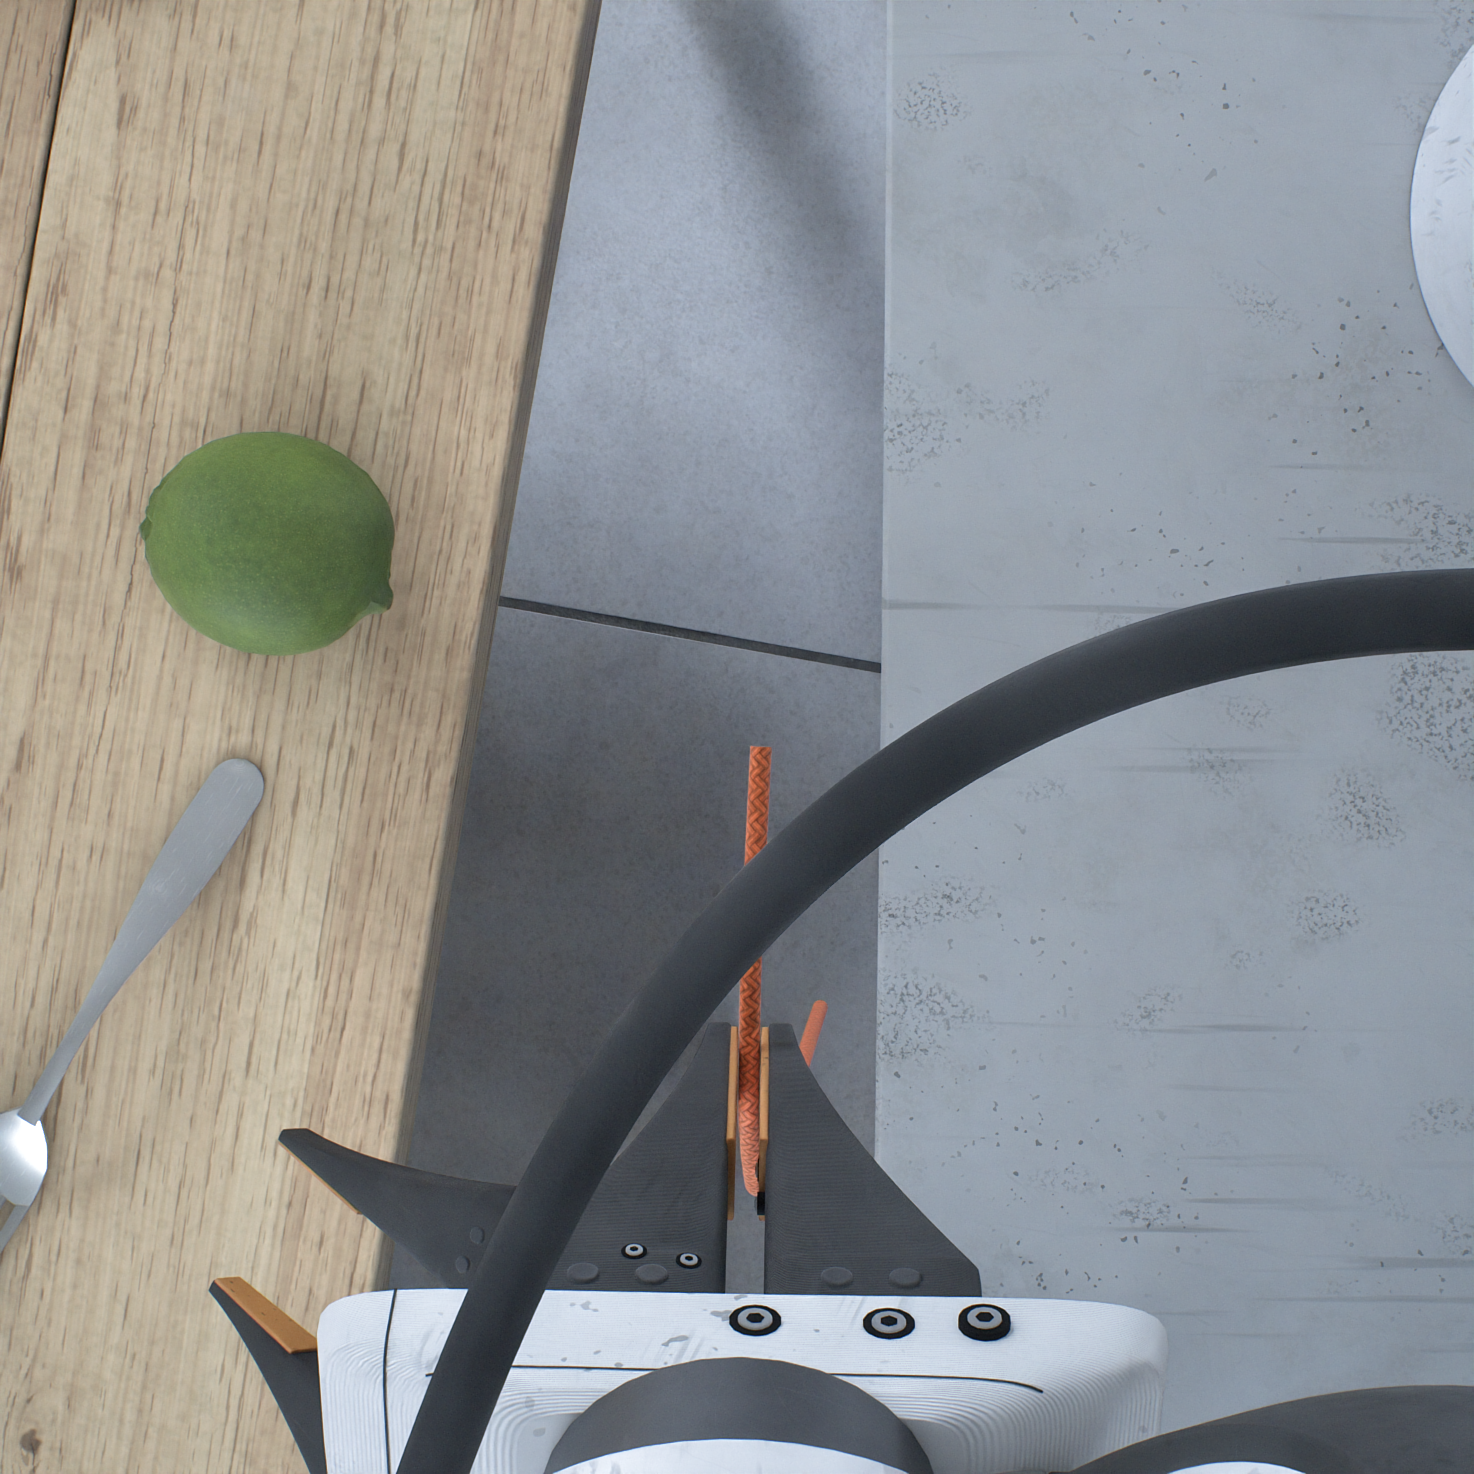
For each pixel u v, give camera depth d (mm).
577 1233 513
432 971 1077
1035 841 1004
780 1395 455
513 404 1037
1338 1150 1008
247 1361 1080
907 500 994
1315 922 1000
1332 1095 1006
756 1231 1844
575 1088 368
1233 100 973
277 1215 1073
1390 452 982
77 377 1045
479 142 1027
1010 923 1007
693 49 1769
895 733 1003
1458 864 995
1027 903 1006
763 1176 545
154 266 1039
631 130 1777
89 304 1042
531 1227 371
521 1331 376
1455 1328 1012
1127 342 984
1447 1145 1005
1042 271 983
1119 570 992
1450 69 967
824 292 1780
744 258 1781
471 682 1049
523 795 1824
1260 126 973
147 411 1045
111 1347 1083
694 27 1768
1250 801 997
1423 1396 326
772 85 1768
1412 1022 1002
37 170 1039
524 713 1819
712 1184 528
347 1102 1067
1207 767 997
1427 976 1000
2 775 1063
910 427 992
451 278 1033
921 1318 484
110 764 1060
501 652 1816
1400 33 967
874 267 1776
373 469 1042
